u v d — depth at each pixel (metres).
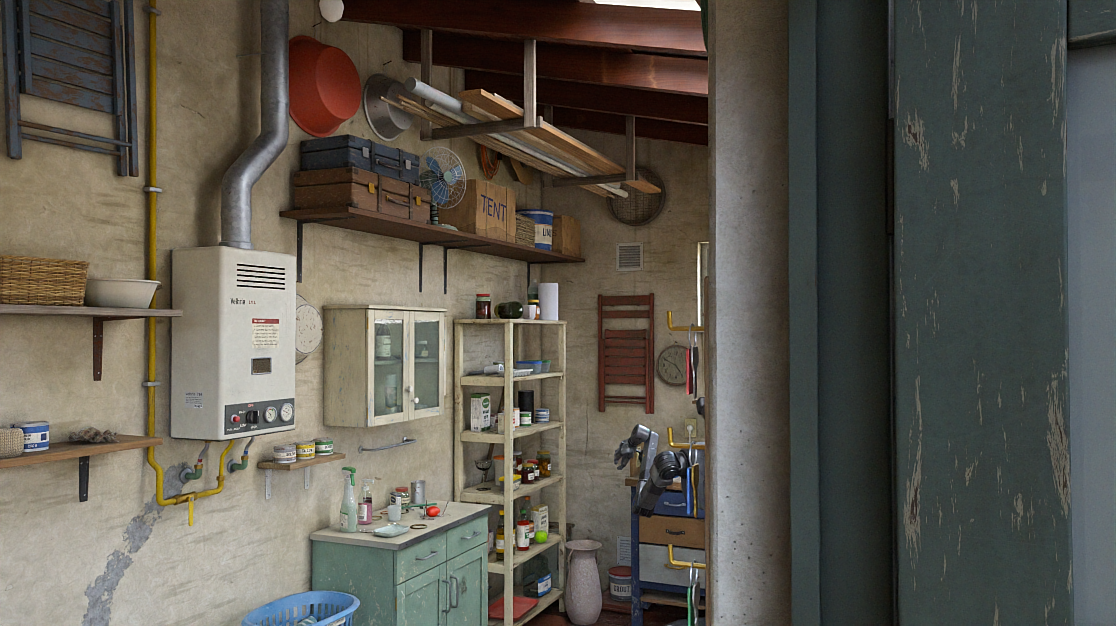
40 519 2.402
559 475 5.012
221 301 2.717
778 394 0.690
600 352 5.372
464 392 4.622
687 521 4.549
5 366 2.314
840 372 0.641
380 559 3.299
